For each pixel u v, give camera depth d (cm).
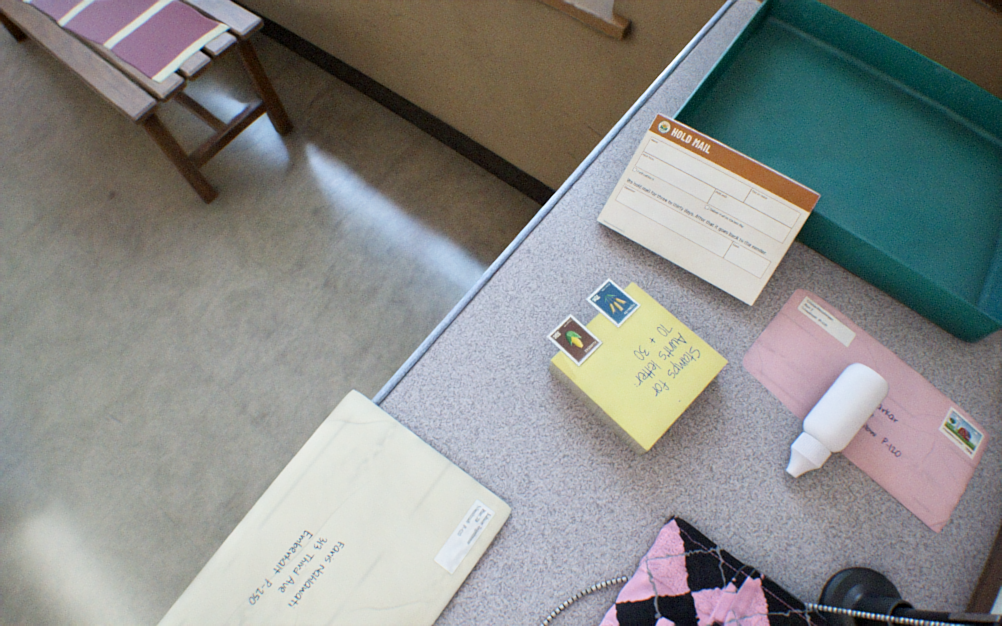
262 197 164.0
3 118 181.1
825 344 42.7
